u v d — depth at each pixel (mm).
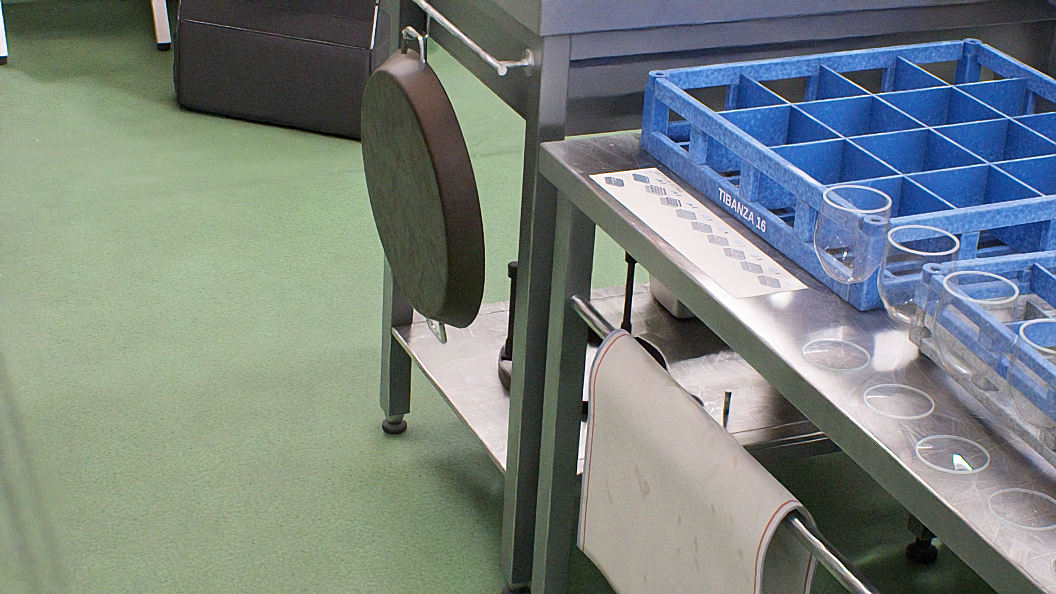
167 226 4027
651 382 2391
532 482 2814
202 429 3303
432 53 5070
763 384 3117
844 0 2665
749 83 2538
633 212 2360
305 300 3757
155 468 3184
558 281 2599
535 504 2833
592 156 2515
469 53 2875
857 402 1965
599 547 2555
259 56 4480
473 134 4576
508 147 4514
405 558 2990
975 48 2686
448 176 2692
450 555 3004
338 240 4010
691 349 3212
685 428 2311
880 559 3056
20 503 3069
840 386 1993
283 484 3161
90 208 4088
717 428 2280
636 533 2440
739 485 2204
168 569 2930
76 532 3005
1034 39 2907
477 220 2698
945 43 2680
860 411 1948
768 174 2279
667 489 2348
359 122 4462
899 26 2738
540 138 2586
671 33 2602
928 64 2852
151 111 4601
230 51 4499
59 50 4946
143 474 3165
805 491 3227
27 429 3272
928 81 2595
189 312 3687
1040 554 1731
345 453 3258
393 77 2781
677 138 2558
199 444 3259
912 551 3056
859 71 2810
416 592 2912
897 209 2283
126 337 3584
